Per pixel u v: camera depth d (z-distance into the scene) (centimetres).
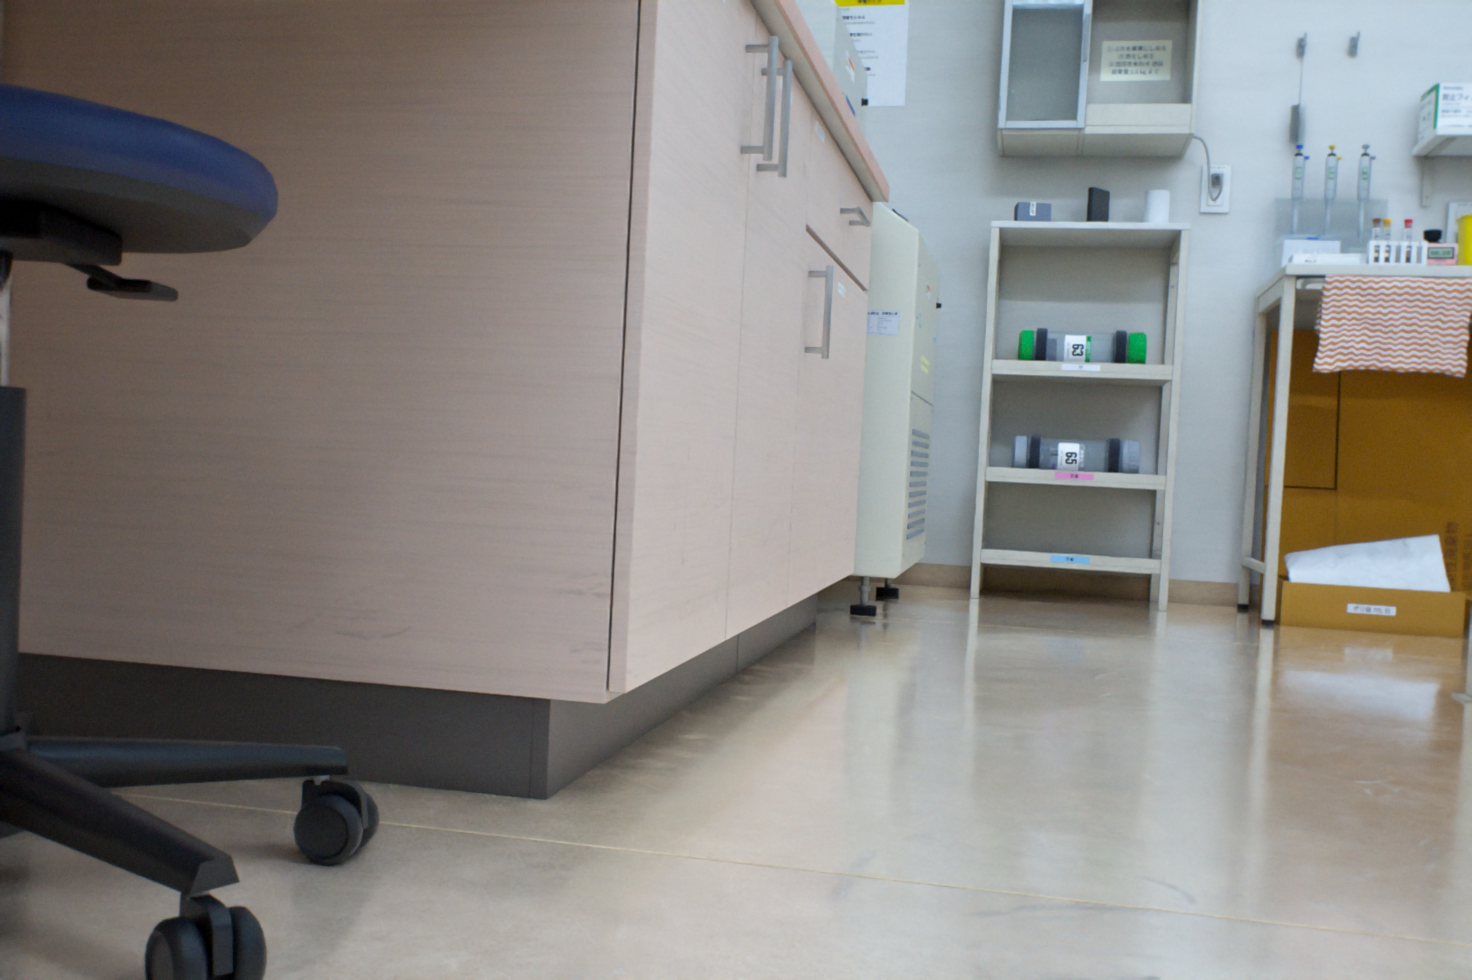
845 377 245.9
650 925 91.9
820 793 131.1
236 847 104.8
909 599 330.4
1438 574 308.4
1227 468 354.7
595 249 121.1
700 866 105.7
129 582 131.5
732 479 159.4
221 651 129.6
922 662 223.6
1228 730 175.8
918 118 369.1
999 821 124.0
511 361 123.0
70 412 132.4
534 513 122.8
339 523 126.8
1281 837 123.4
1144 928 96.4
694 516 142.6
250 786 123.2
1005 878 106.6
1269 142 350.9
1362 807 136.8
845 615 288.0
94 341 131.7
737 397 159.8
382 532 125.9
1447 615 304.0
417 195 124.5
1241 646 268.2
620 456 121.2
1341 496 338.7
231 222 86.7
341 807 100.9
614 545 122.1
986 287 366.4
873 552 284.1
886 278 282.3
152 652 131.1
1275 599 311.8
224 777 97.2
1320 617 309.9
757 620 178.8
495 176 122.9
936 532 370.6
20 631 134.1
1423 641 294.2
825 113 204.0
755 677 199.4
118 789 120.0
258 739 129.2
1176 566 357.9
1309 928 98.3
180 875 75.1
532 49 121.9
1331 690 215.5
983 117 365.6
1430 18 342.5
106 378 131.5
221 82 128.3
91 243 88.7
